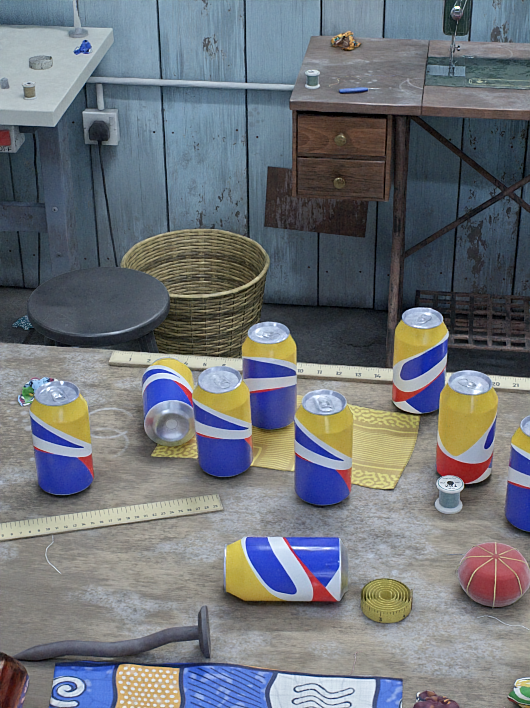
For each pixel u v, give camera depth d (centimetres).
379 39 327.8
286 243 364.0
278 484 163.5
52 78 307.7
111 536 155.6
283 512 159.0
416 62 314.2
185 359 186.3
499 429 172.7
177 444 169.3
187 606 145.6
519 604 145.4
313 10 330.9
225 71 342.0
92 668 137.9
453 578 149.0
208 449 161.7
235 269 348.1
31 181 365.1
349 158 301.5
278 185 355.5
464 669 137.4
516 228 352.8
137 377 183.8
